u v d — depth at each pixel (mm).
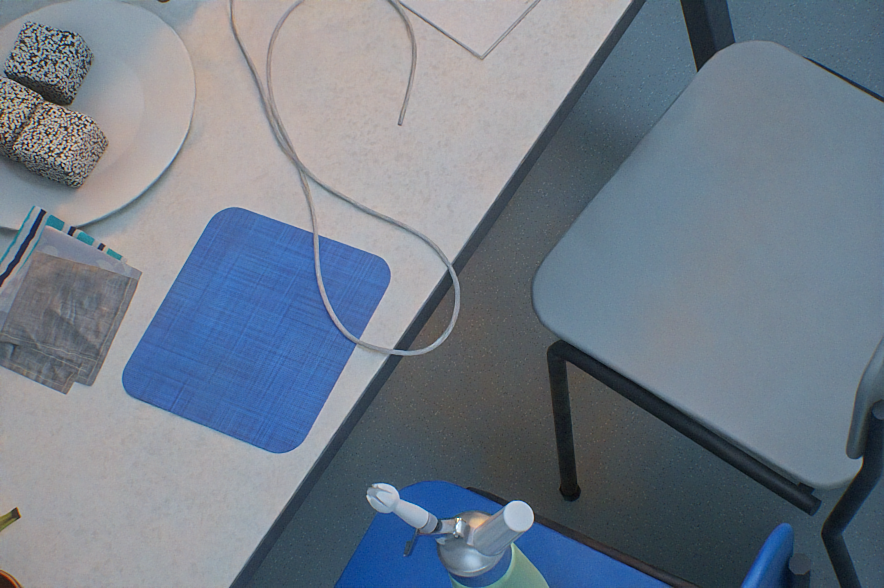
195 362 2080
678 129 2420
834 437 2224
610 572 2213
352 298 2073
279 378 2053
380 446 2837
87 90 2241
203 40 2246
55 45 2215
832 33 2962
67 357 2107
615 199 2399
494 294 2898
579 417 2795
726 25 2481
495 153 2112
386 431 2844
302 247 2110
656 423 2768
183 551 1998
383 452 2832
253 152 2173
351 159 2144
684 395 2280
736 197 2368
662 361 2302
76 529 2031
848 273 2301
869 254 2305
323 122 2170
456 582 2033
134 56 2244
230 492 2014
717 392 2273
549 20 2166
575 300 2355
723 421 2258
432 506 2286
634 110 2976
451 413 2836
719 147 2399
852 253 2310
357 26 2212
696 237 2357
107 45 2258
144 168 2174
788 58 2430
